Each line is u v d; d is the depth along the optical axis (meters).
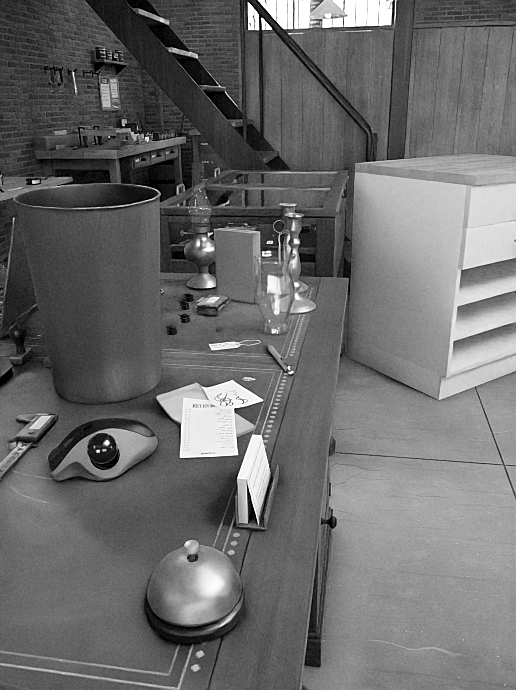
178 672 0.485
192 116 3.808
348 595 1.586
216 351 1.110
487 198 2.307
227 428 0.837
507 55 4.027
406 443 2.282
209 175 6.726
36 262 0.841
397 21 3.405
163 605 0.509
